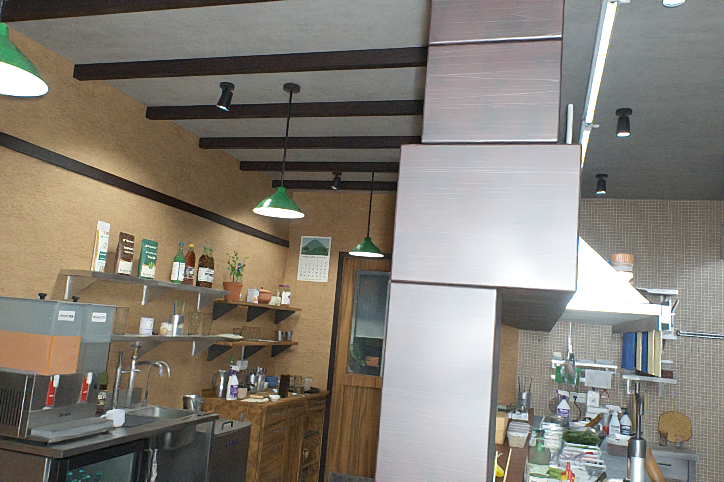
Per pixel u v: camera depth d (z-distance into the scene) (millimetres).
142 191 3672
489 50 870
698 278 4751
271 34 2615
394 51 2638
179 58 2949
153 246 3640
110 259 3450
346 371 5474
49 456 2458
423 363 826
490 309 813
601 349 4866
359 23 2454
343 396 5440
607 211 5019
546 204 814
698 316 4709
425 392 820
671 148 3652
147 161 3729
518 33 862
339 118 3622
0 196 2744
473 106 864
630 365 1792
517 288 809
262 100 3429
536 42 853
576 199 804
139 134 3647
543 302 1055
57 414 2637
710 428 4568
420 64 2622
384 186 5098
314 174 5074
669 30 2304
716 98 2882
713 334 4645
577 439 3268
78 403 2784
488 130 852
